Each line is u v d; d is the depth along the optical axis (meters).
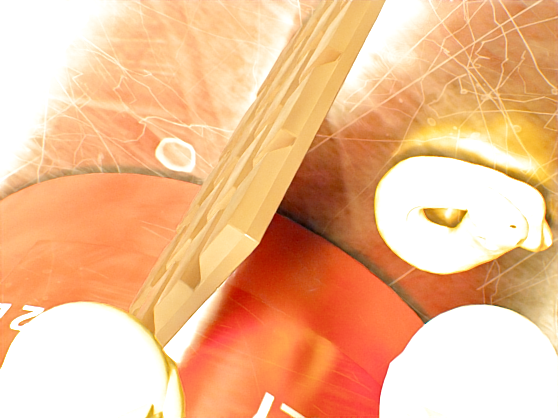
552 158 0.339
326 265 0.375
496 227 0.338
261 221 0.217
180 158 0.383
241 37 0.347
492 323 0.151
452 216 0.363
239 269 0.361
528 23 0.316
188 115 0.371
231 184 0.249
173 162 0.385
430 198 0.346
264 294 0.358
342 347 0.360
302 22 0.338
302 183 0.373
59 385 0.146
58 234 0.371
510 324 0.151
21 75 0.382
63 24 0.365
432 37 0.328
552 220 0.353
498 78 0.329
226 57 0.353
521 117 0.334
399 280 0.386
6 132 0.400
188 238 0.260
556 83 0.325
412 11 0.325
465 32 0.324
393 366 0.157
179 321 0.234
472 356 0.148
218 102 0.364
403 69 0.337
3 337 0.335
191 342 0.338
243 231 0.214
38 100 0.387
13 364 0.150
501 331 0.150
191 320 0.343
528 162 0.343
